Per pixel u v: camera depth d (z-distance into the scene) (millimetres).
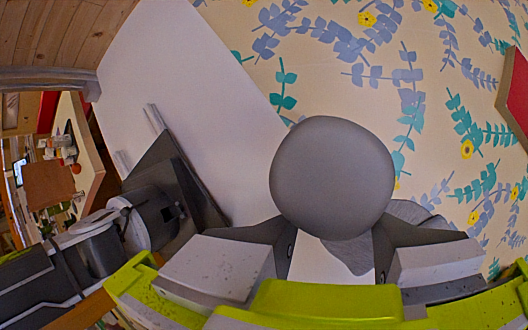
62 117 868
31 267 73
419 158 189
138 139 328
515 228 128
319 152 90
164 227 239
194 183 265
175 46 271
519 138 116
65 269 106
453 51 148
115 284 63
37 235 837
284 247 90
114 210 199
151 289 65
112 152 372
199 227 266
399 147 196
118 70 326
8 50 113
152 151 284
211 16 241
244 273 61
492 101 136
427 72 168
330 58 205
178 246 281
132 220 204
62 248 111
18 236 681
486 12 102
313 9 198
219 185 284
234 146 265
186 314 54
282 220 105
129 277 68
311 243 253
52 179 760
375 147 82
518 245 121
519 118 102
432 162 184
